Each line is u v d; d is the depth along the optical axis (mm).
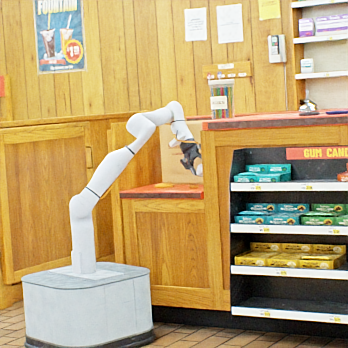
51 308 3605
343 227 3339
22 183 4661
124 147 4085
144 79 6301
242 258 3567
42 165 4794
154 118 3895
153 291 4018
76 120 5197
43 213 4796
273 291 3701
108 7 6400
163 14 6169
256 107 5872
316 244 3557
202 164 3822
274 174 3586
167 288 3977
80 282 3633
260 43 5812
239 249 3656
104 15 6424
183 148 3972
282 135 3617
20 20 6830
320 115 3534
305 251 3583
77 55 6581
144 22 6255
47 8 6682
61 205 4921
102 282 3605
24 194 4673
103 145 5449
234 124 3703
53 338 3615
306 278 3618
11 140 4593
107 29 6423
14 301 4729
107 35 6428
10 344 3882
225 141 3755
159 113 3920
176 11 6114
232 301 3596
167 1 6143
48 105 6769
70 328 3550
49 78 6739
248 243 3727
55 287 3564
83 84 6581
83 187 5084
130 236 4053
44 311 3646
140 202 4007
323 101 5617
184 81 6135
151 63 6258
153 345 3723
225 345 3656
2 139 4538
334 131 3501
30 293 3714
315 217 3420
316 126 3538
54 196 4873
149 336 3749
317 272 3390
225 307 3833
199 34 6036
